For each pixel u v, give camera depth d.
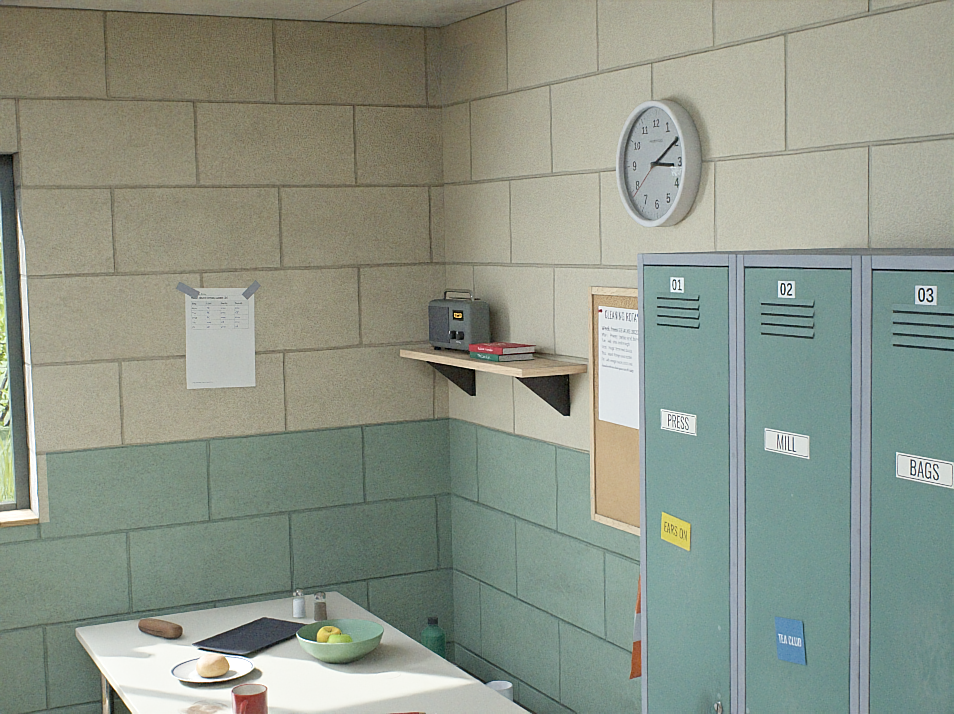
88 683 3.990
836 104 2.733
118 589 4.010
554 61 3.718
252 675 3.470
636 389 3.415
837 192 2.746
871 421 2.010
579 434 3.718
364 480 4.339
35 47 3.798
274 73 4.112
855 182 2.698
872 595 2.026
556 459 3.839
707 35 3.099
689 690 2.469
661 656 2.544
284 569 4.239
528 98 3.859
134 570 4.028
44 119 3.823
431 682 3.388
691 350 2.401
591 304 3.576
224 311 4.094
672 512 2.484
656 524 2.533
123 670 3.530
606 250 3.539
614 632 3.615
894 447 1.967
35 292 3.845
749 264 2.241
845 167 2.721
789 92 2.859
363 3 3.873
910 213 2.570
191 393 4.068
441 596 4.492
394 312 4.345
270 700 3.279
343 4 3.882
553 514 3.873
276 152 4.133
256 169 4.109
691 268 2.387
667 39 3.240
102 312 3.933
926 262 1.890
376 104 4.267
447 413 4.455
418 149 4.342
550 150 3.766
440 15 4.115
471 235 4.234
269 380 4.174
